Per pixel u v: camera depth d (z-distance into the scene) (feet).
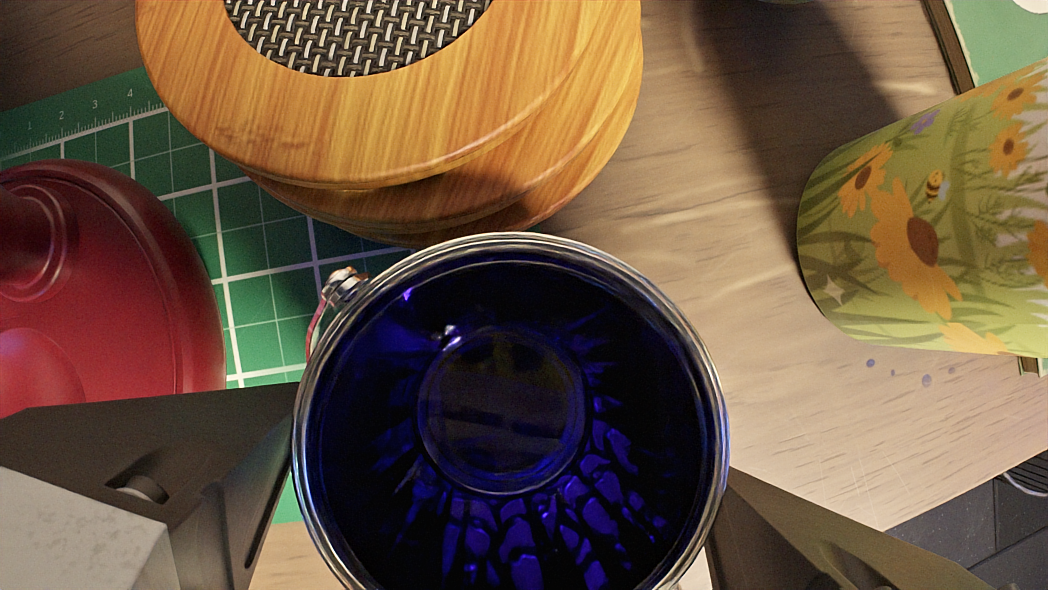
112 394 0.427
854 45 0.559
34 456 0.179
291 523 0.509
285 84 0.351
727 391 0.541
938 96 0.567
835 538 0.288
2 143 0.481
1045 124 0.258
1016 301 0.301
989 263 0.311
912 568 0.256
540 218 0.459
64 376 0.444
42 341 0.433
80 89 0.489
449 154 0.358
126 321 0.429
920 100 0.565
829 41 0.557
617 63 0.404
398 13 0.365
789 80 0.552
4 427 0.190
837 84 0.556
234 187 0.501
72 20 0.497
